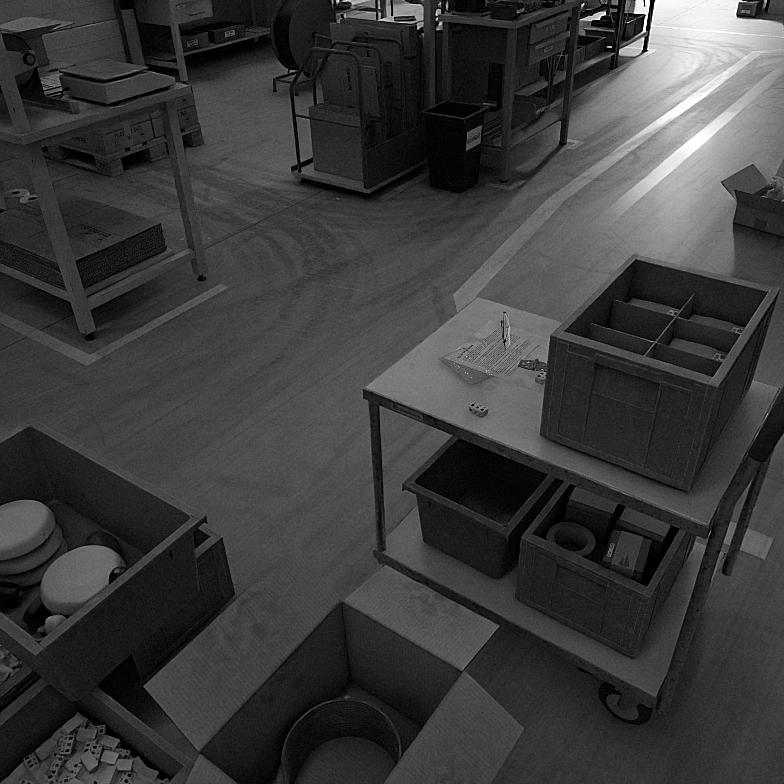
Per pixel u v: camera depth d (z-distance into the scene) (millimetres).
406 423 2738
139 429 2757
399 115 4566
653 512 1370
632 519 1740
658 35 7876
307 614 1515
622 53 7276
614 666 1686
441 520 1889
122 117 3049
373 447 1775
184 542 1558
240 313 3424
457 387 1674
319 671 1589
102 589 1521
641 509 1383
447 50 4411
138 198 4604
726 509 1279
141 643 1565
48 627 1477
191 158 5173
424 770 1292
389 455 2598
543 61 6057
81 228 3432
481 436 1536
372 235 4064
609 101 5976
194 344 3221
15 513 1692
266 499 2441
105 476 1703
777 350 3048
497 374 1708
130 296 3588
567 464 1457
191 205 3477
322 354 3127
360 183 4486
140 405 2877
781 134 5203
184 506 1577
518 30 4299
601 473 1434
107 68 3029
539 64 5779
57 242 2991
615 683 1674
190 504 2433
